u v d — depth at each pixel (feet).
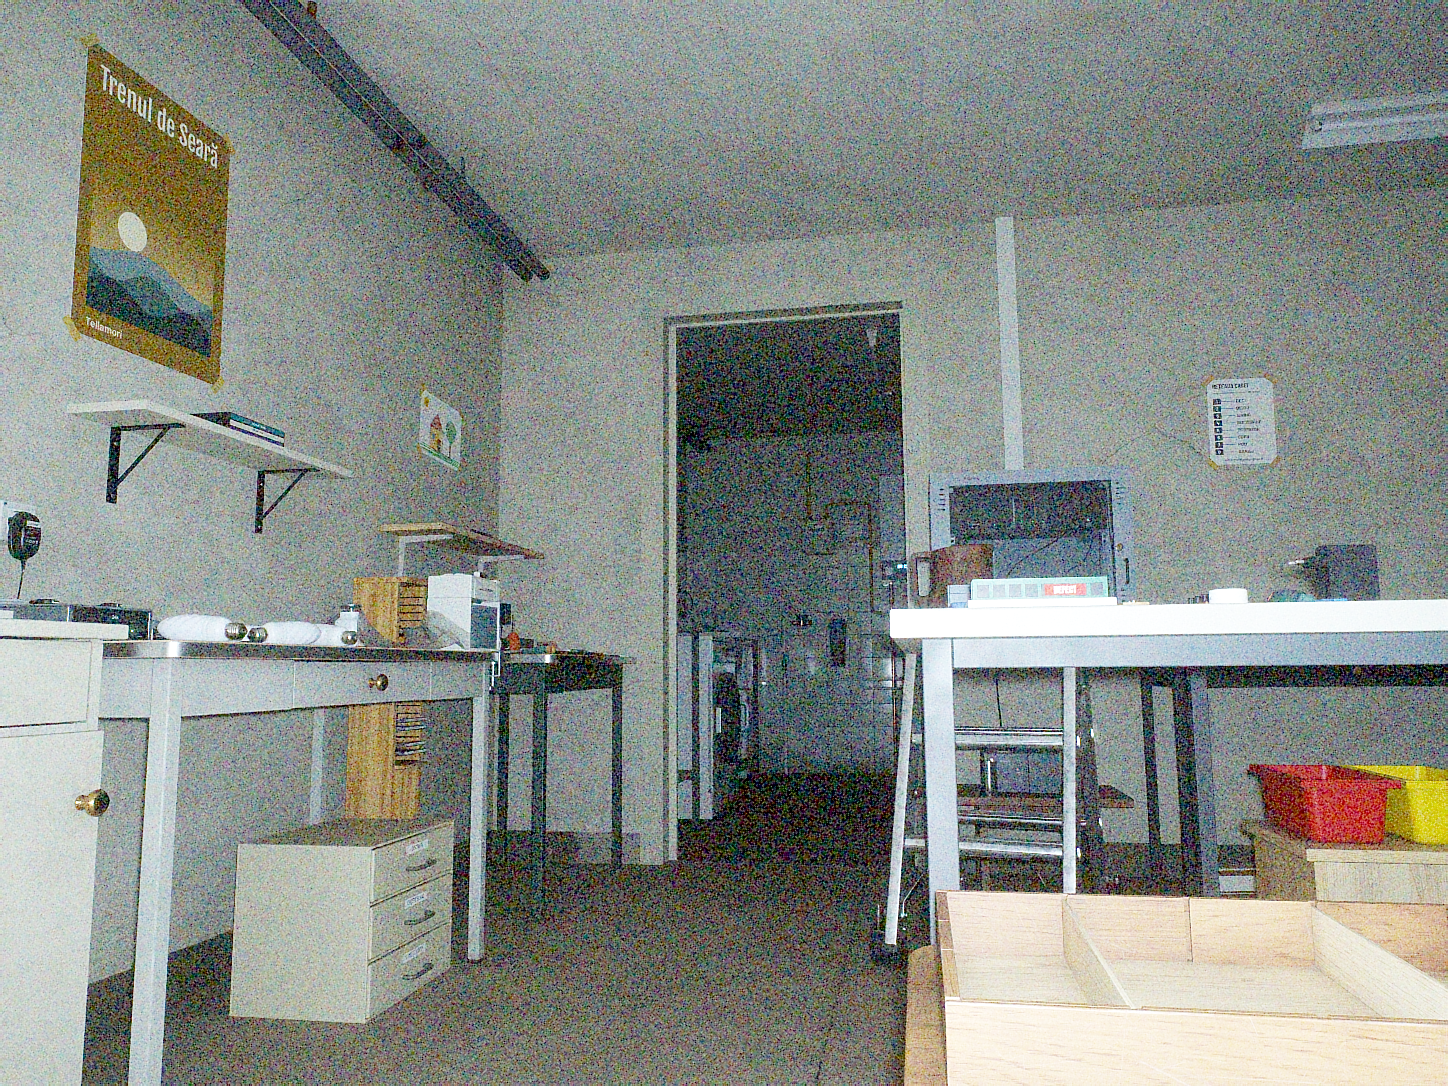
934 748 3.274
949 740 3.269
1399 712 10.768
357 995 6.643
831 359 17.450
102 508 6.537
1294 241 11.510
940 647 3.308
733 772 16.862
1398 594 10.901
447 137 10.095
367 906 6.702
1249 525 11.243
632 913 9.558
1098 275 11.847
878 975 7.566
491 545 11.119
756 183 11.104
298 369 8.681
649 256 12.851
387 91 9.286
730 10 8.185
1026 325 11.925
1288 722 10.943
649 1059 5.971
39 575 6.052
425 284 11.021
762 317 12.760
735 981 7.449
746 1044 6.197
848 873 11.338
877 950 7.732
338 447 9.254
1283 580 11.116
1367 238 11.377
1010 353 11.782
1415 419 11.073
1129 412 11.607
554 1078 5.704
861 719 22.195
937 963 2.755
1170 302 11.669
